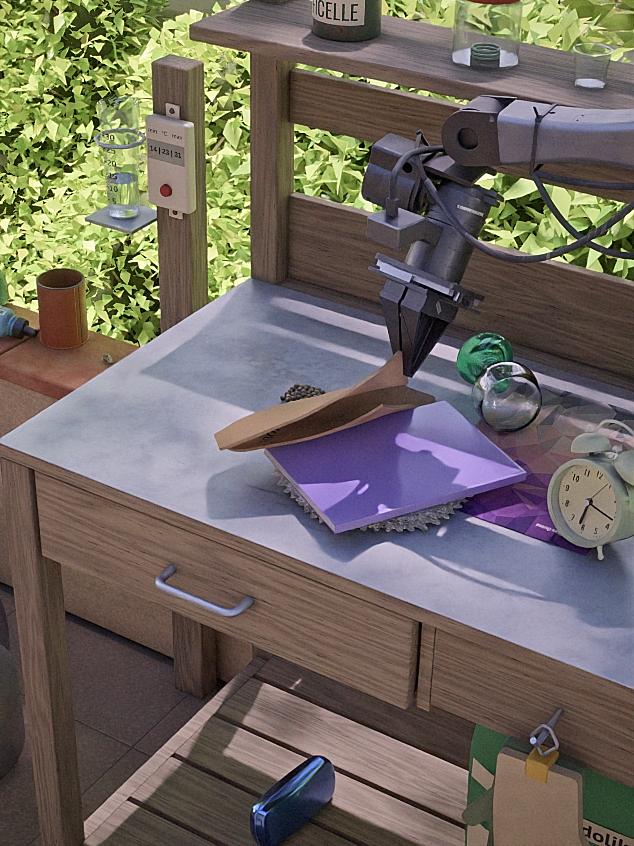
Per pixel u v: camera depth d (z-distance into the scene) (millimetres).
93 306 3102
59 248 2917
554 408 1807
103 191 3000
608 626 1461
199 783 2162
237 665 2609
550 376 1874
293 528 1590
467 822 1568
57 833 2022
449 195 1568
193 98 2070
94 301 3146
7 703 2402
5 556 2829
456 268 1580
